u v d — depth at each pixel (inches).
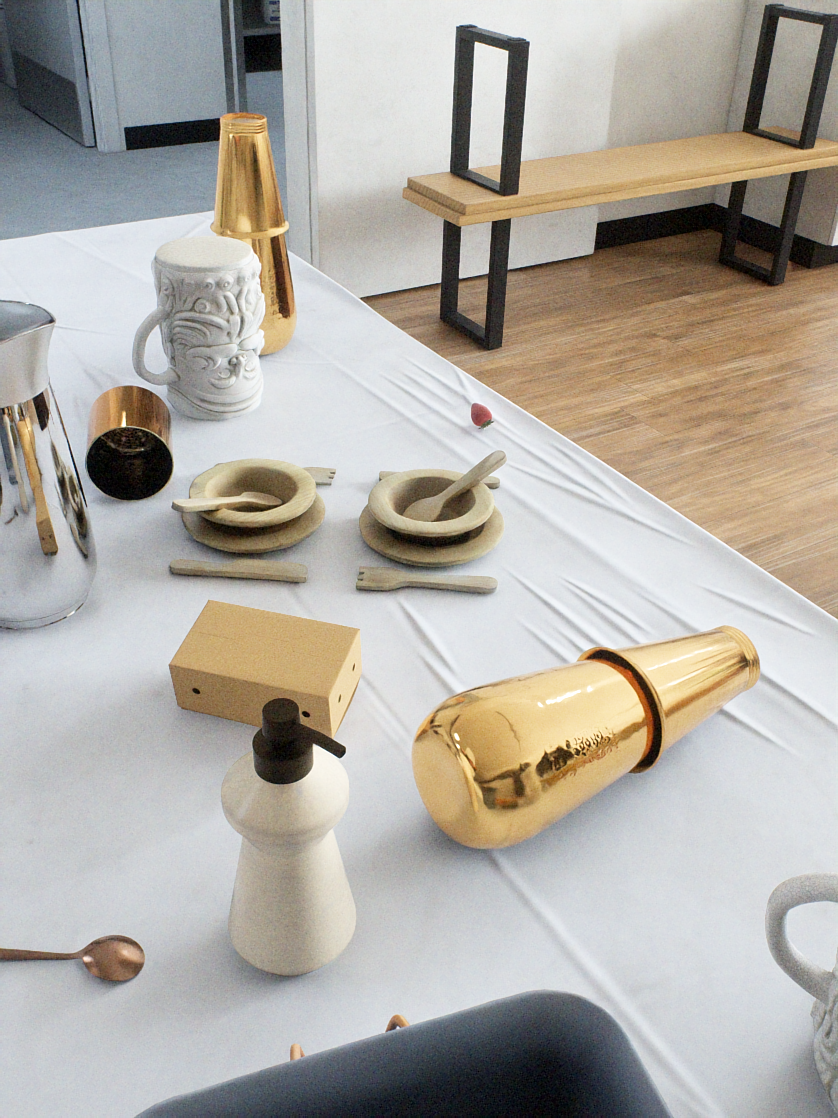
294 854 23.07
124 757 30.46
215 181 183.56
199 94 200.10
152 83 194.89
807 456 109.85
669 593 37.60
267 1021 23.98
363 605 36.61
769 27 140.24
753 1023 24.29
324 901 23.99
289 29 125.36
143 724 31.57
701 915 26.65
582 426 113.77
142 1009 24.12
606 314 139.66
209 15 194.34
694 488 103.89
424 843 28.25
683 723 29.45
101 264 62.54
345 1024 23.97
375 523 39.84
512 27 133.19
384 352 53.74
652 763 29.27
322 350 53.67
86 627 35.19
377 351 53.82
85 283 60.19
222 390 46.54
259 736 22.57
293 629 31.94
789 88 150.97
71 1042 23.43
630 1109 17.22
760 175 137.44
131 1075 22.86
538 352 129.12
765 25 140.06
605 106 146.06
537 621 36.15
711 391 121.71
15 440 31.54
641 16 145.06
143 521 40.47
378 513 38.74
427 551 38.44
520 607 36.78
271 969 24.35
